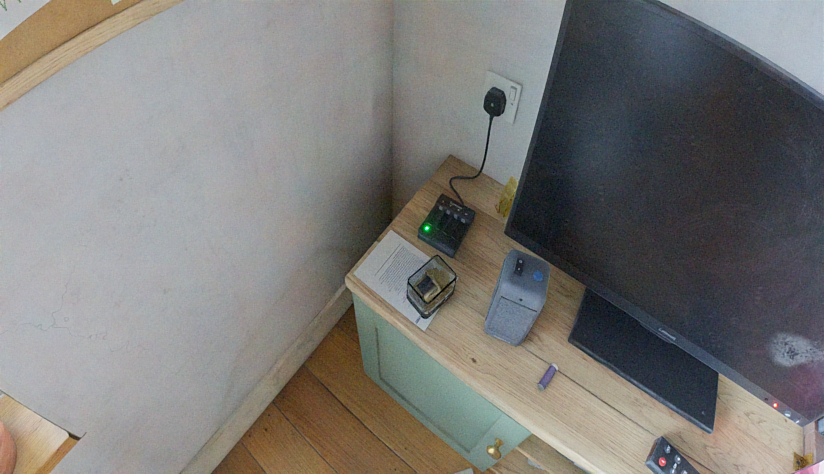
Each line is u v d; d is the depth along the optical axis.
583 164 0.515
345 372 1.080
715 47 0.320
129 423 0.562
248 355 0.847
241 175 0.630
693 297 0.483
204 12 0.448
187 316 0.626
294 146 0.724
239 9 0.494
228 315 0.731
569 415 0.535
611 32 0.396
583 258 0.601
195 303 0.634
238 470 0.865
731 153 0.358
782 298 0.374
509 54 0.695
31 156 0.307
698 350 0.517
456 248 0.725
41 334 0.369
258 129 0.624
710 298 0.462
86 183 0.382
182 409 0.692
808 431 0.435
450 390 0.683
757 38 0.390
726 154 0.363
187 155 0.514
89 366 0.455
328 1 0.642
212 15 0.460
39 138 0.310
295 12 0.588
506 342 0.621
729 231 0.400
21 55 0.255
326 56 0.699
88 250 0.411
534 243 0.662
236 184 0.627
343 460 0.914
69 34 0.295
